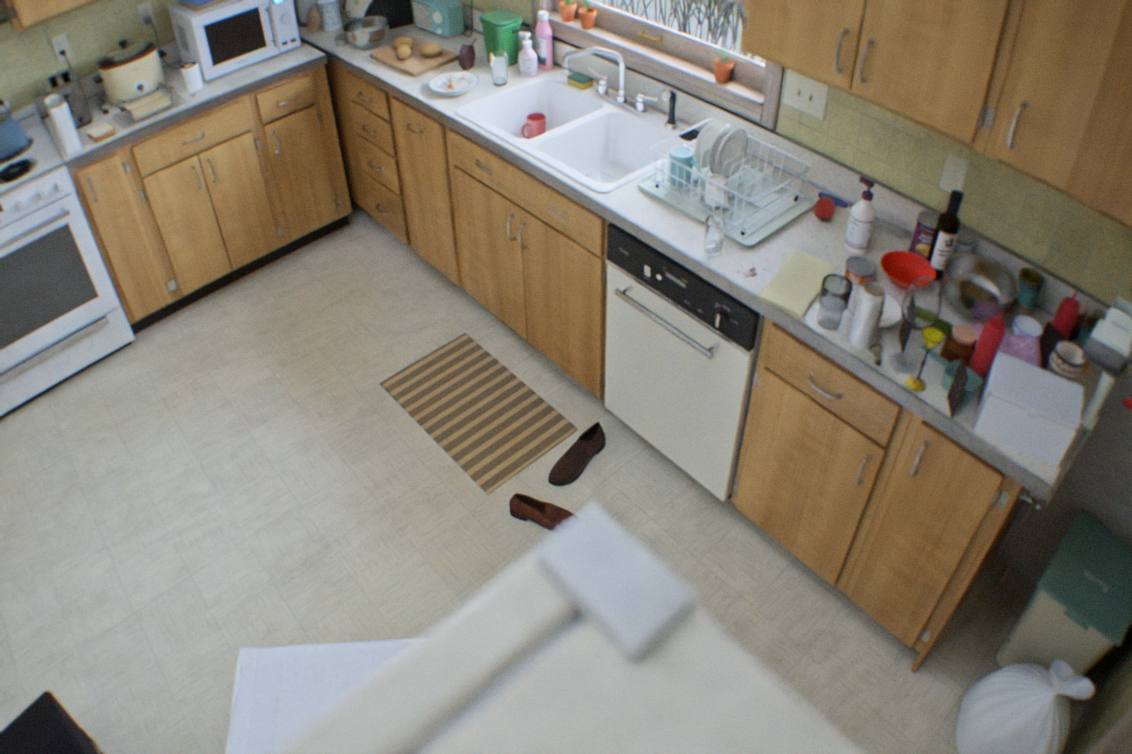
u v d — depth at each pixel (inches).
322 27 140.55
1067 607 75.56
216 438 116.25
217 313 138.32
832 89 88.91
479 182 114.01
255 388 124.10
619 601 21.17
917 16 63.81
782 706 19.46
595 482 110.20
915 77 66.86
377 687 19.99
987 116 63.78
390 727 19.21
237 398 122.47
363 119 134.77
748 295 80.99
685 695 19.77
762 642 92.22
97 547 101.25
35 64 115.58
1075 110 56.58
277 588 97.61
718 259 84.94
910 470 74.66
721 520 105.29
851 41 70.21
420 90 118.19
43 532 102.71
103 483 109.56
